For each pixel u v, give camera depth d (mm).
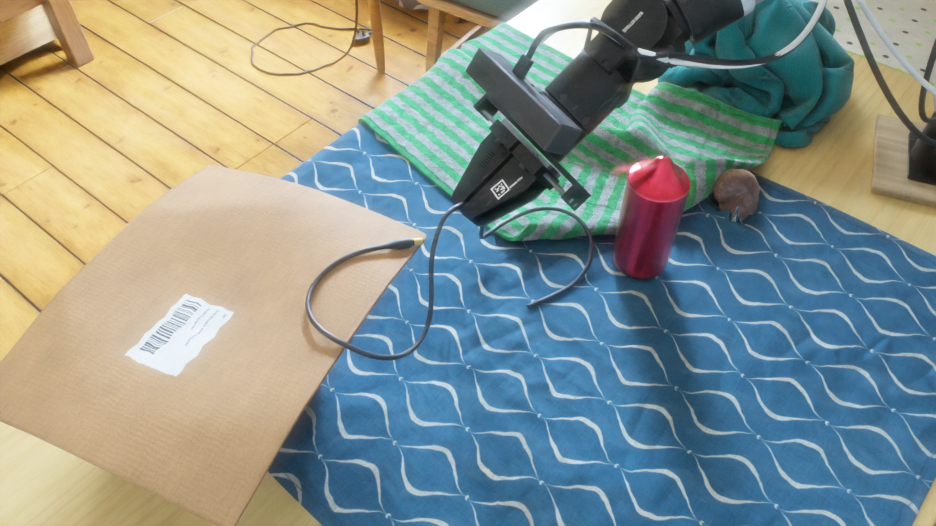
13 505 656
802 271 831
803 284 820
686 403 724
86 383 604
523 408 720
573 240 859
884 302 805
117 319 648
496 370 747
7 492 664
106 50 2442
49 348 628
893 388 736
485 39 1106
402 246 702
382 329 778
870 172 937
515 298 805
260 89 2321
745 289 815
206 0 2638
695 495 665
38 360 622
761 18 946
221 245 705
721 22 667
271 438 577
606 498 663
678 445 696
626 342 769
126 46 2457
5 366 626
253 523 647
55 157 2111
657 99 989
